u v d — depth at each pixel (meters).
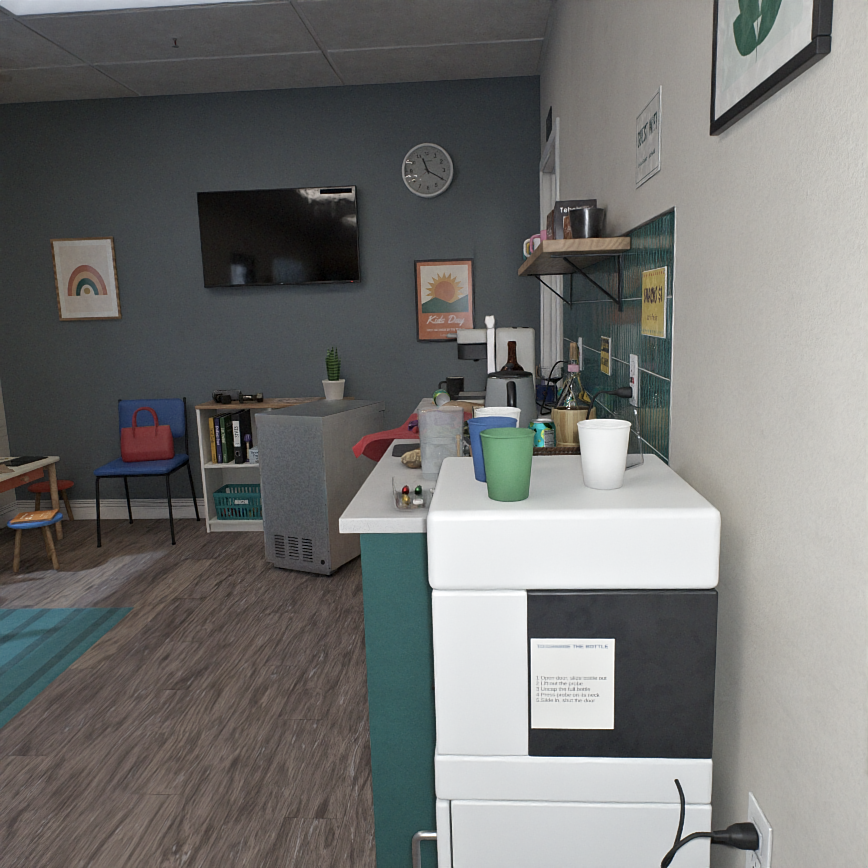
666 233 1.338
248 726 2.341
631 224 1.651
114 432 4.706
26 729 2.363
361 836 1.835
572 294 2.804
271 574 3.700
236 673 2.689
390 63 3.877
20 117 4.403
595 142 2.159
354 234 4.319
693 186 1.156
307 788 2.027
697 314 1.147
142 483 4.753
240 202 4.331
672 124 1.278
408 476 1.739
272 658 2.798
